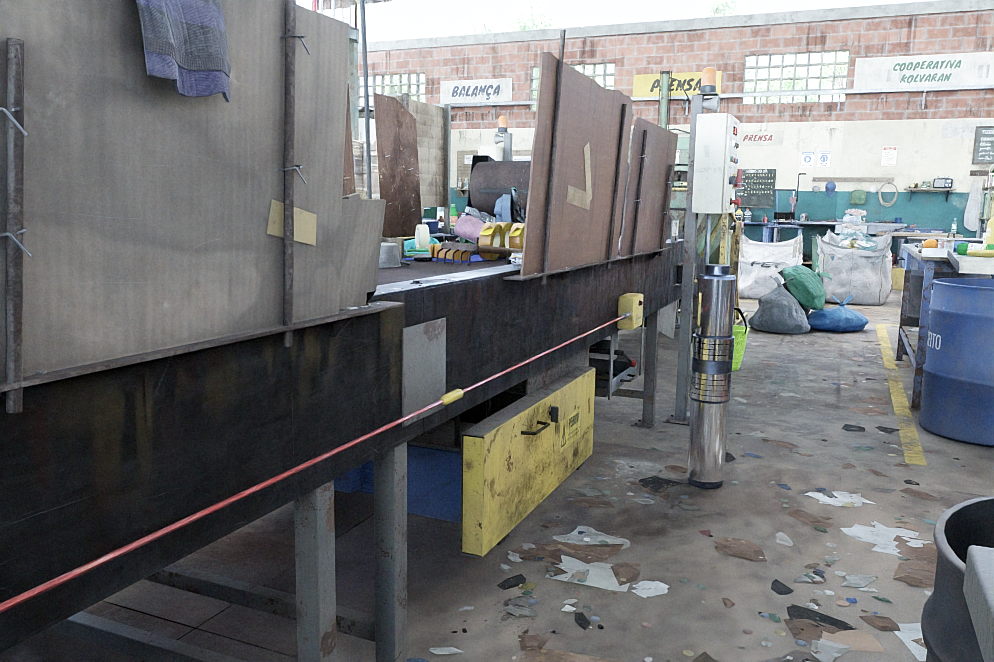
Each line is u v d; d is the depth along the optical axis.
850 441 3.624
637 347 5.941
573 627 1.983
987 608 0.381
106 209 0.859
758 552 2.431
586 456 2.709
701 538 2.530
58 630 1.674
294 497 1.281
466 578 2.231
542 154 2.017
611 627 1.986
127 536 0.979
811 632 1.973
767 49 12.900
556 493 2.902
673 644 1.913
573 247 2.360
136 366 0.971
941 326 3.697
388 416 1.532
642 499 2.852
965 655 0.775
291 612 1.742
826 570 2.321
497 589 2.171
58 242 0.813
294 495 1.280
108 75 0.839
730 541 2.504
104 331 0.880
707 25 13.185
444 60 15.169
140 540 0.936
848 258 8.788
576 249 2.390
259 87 1.050
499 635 1.939
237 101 1.018
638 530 2.584
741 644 1.919
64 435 0.887
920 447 3.549
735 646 1.910
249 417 1.167
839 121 12.615
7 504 0.832
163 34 0.851
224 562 2.302
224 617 1.999
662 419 3.940
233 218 1.040
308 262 1.200
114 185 0.865
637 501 2.831
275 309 1.144
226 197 1.023
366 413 1.459
